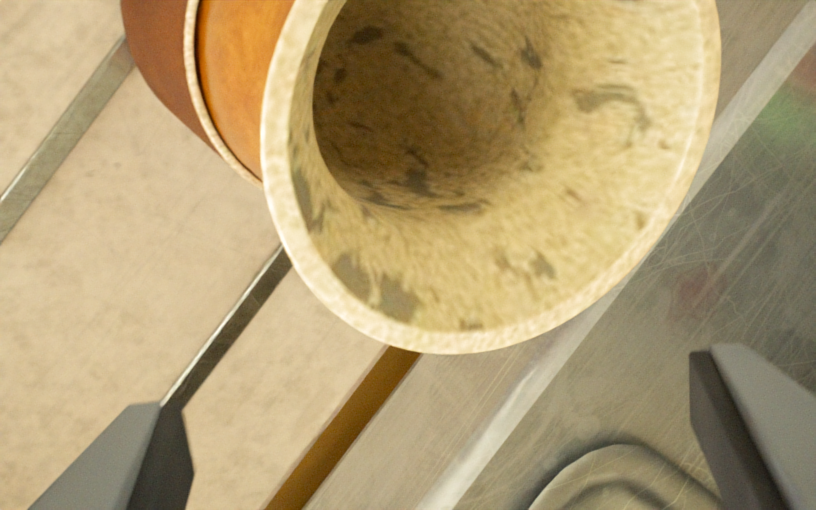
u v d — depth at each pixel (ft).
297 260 0.731
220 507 1.278
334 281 0.749
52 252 1.106
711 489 1.279
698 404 0.377
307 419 1.284
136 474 0.354
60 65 1.050
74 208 1.100
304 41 0.679
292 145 0.708
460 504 1.144
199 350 1.197
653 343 1.173
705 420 0.369
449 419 1.181
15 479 1.171
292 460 1.295
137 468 0.356
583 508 1.207
